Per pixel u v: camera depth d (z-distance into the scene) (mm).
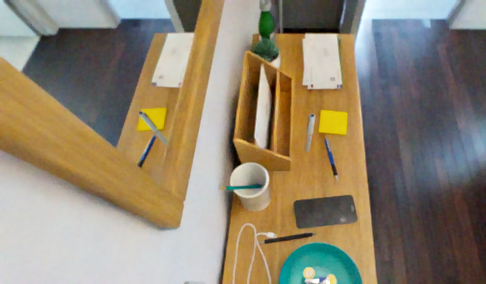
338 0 1764
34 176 143
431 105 1657
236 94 639
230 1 555
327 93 689
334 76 695
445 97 1679
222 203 538
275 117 564
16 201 134
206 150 428
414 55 1829
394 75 1762
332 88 693
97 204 190
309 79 689
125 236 223
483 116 1614
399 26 1948
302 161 612
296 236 533
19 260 136
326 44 741
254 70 620
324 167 604
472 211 1381
